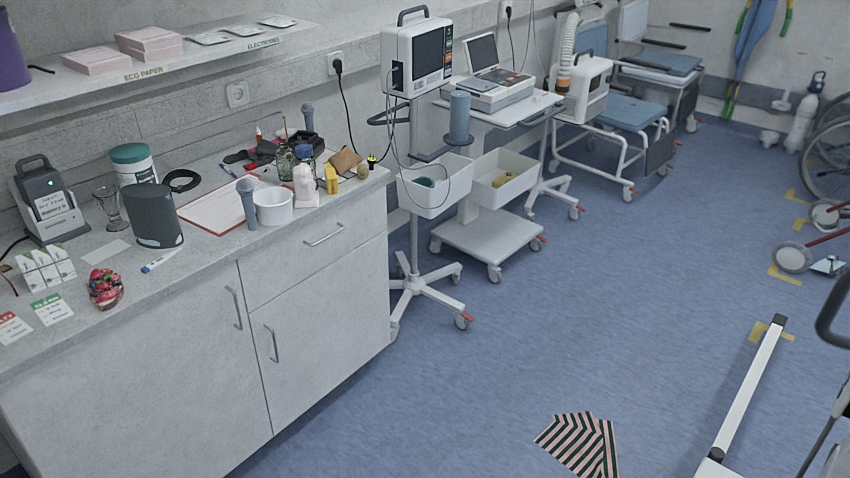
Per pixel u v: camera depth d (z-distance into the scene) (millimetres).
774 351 2512
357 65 2357
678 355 2486
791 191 3698
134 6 1671
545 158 4057
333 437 2122
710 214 3454
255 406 1865
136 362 1448
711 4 4179
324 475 1993
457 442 2110
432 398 2277
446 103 2565
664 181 3793
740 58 4052
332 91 2387
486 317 2674
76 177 1719
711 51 4310
